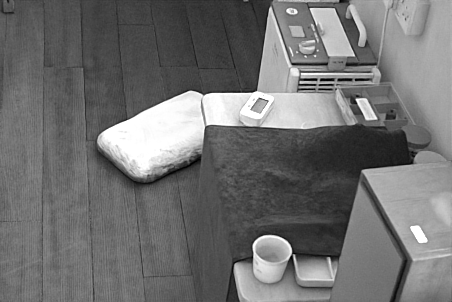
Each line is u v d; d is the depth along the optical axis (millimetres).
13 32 3241
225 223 1891
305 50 2359
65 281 2396
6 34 3227
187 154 2760
